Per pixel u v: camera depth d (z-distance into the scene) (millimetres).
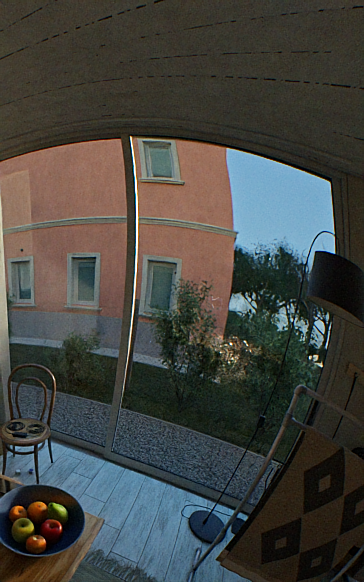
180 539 1639
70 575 735
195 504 1888
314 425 1059
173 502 1930
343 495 562
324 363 842
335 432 922
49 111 571
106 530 1772
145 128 558
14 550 707
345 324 565
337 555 623
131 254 1333
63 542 797
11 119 681
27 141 1001
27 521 806
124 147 778
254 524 981
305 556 791
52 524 798
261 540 976
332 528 637
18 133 876
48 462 2433
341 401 820
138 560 1551
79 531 767
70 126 739
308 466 682
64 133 848
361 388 641
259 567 1031
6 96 409
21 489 915
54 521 800
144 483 2134
